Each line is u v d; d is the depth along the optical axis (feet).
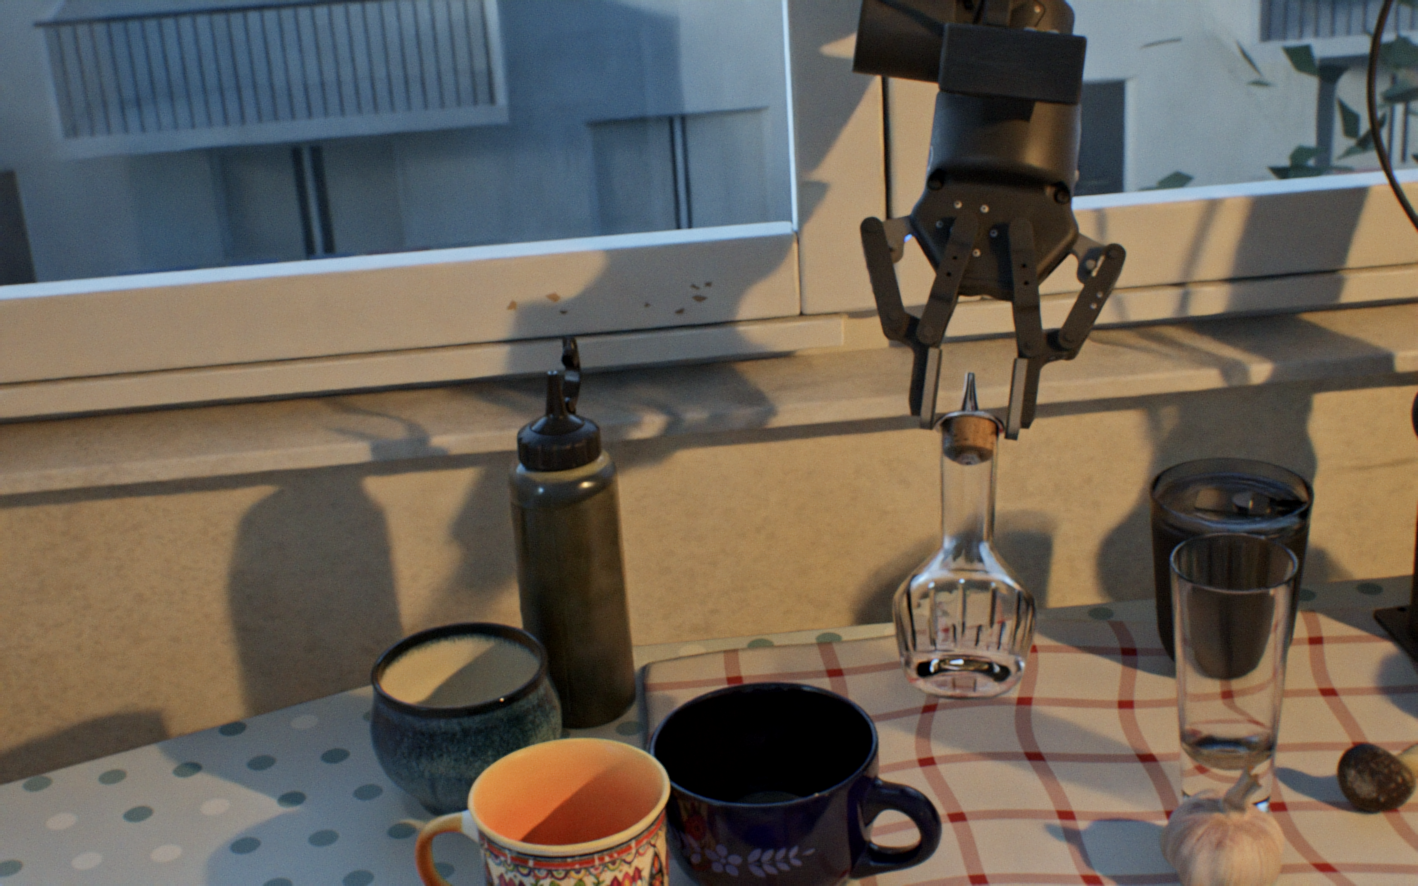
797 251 4.314
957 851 3.659
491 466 4.440
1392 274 4.408
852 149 4.233
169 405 4.441
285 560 4.485
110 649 4.533
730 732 3.693
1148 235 4.350
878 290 3.678
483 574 4.532
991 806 3.772
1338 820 3.673
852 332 4.494
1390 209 4.368
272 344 4.297
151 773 4.033
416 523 4.476
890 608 4.637
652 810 3.463
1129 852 3.627
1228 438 4.543
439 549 4.503
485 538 4.501
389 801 3.901
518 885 3.312
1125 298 4.383
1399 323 4.454
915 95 4.202
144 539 4.443
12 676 4.540
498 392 4.410
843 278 4.334
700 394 4.339
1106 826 3.698
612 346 4.338
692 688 4.183
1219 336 4.449
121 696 4.577
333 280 4.256
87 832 3.870
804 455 4.484
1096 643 4.248
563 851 3.253
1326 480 4.599
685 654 4.312
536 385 4.432
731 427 4.268
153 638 4.531
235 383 4.308
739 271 4.313
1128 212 4.328
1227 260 4.383
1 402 4.286
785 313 4.355
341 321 4.289
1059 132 3.659
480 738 3.697
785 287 4.333
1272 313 4.550
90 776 4.037
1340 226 4.374
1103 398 4.309
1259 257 4.386
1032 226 3.681
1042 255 3.669
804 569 4.585
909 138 4.234
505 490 4.463
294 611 4.532
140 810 3.923
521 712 3.729
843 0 4.120
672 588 4.579
